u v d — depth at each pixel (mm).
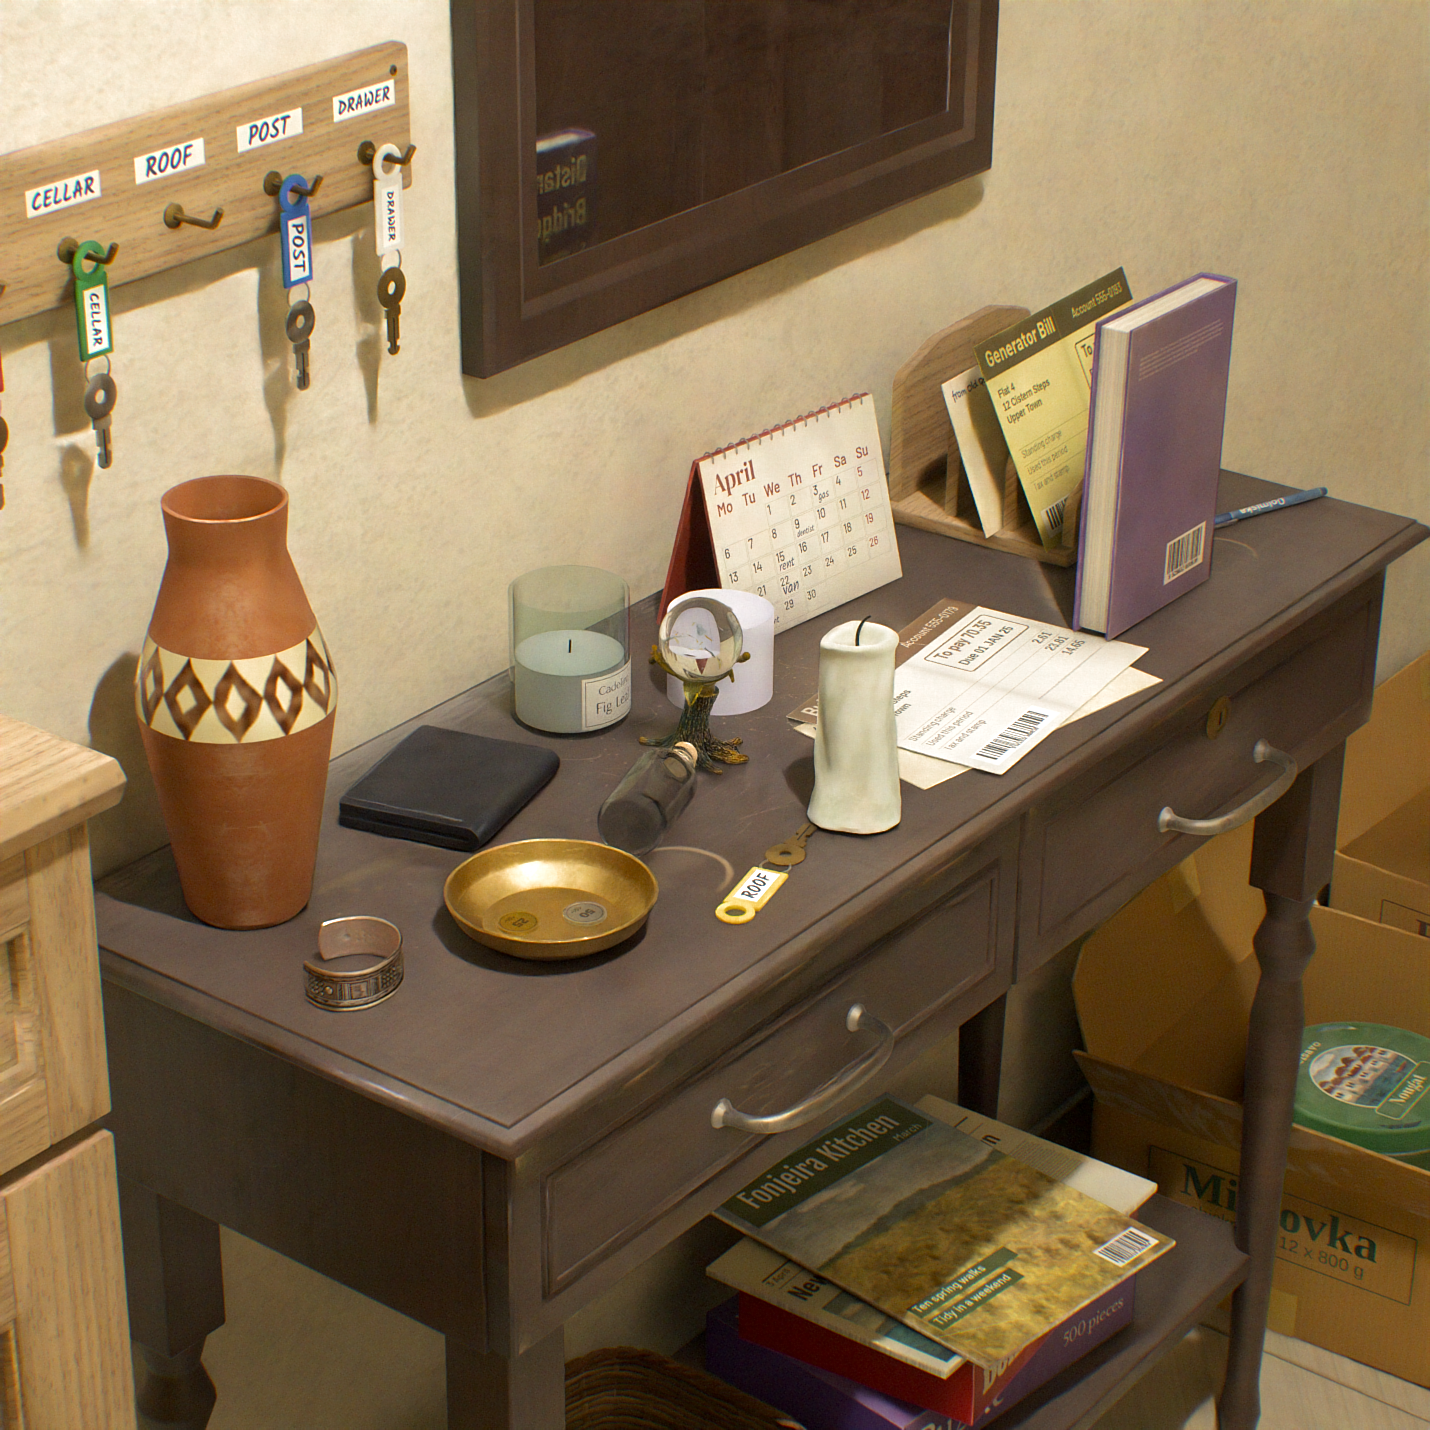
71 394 1755
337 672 1995
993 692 2070
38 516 1760
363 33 1860
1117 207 2609
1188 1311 2515
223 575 1706
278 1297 2119
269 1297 2111
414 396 1982
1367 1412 2712
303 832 1780
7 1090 1439
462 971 1761
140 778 1881
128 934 1794
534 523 2112
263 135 1796
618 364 2137
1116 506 2097
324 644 1761
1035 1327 2301
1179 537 2182
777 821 1918
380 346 1945
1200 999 2976
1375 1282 2728
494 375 2038
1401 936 3088
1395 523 2328
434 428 2005
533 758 1948
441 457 2018
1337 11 2822
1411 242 3074
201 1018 1738
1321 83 2836
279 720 1727
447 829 1878
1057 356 2295
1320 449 3038
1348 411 3065
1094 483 2106
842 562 2188
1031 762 1989
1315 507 2354
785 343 2286
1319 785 2389
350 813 1904
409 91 1904
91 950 1455
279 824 1763
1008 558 2267
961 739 2010
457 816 1882
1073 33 2482
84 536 1792
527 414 2075
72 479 1773
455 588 2065
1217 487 2210
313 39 1829
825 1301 2337
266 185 1807
